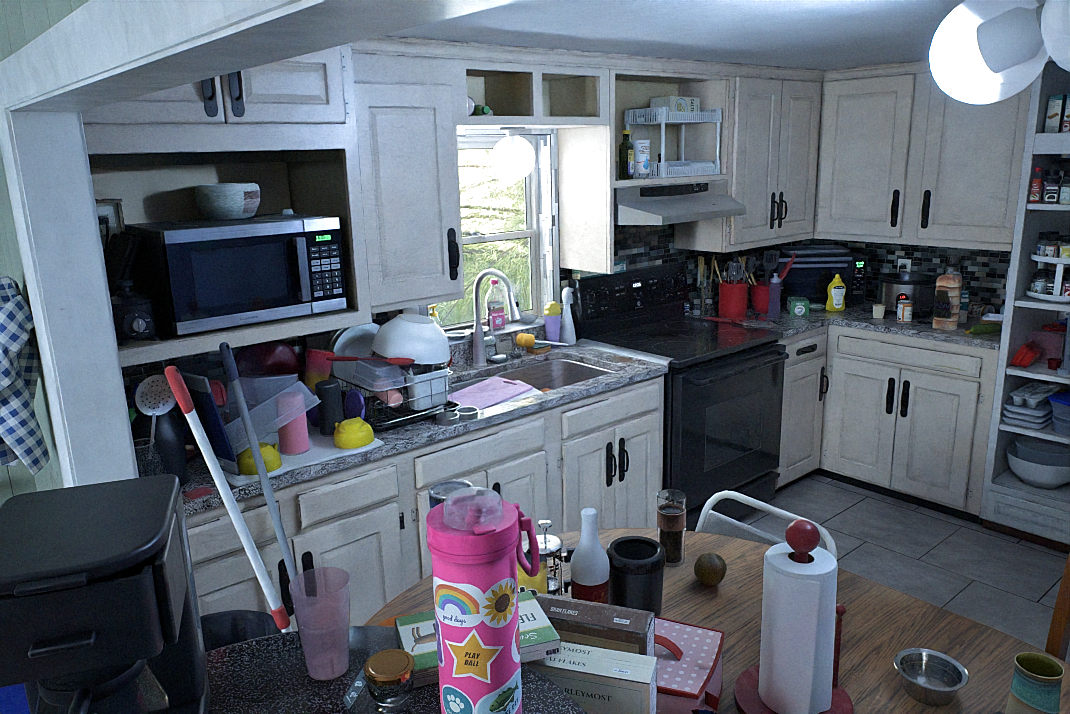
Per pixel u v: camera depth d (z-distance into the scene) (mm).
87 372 1787
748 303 4489
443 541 906
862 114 4049
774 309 4063
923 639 1651
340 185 2466
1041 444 3681
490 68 2832
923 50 3380
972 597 3162
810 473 4368
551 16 2257
